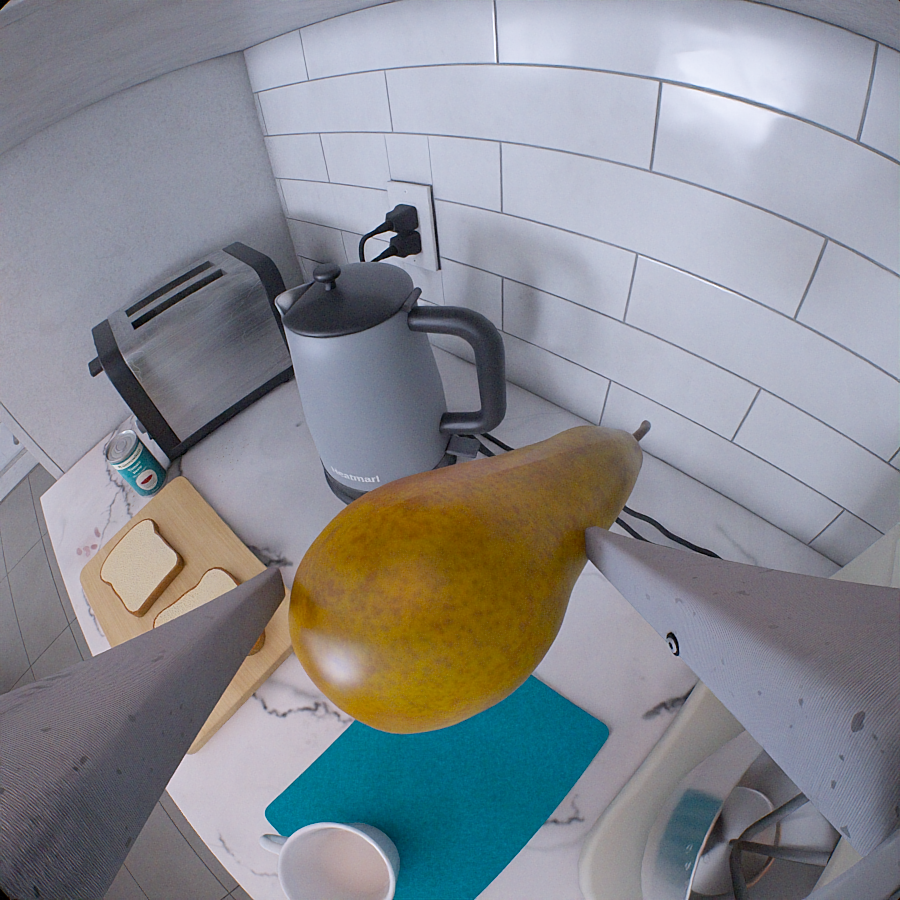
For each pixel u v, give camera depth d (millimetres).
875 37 102
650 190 308
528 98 313
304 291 387
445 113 374
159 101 415
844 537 363
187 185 530
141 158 448
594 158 321
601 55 247
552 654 377
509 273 477
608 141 300
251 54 450
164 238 548
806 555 402
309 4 236
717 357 368
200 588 406
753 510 443
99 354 426
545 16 244
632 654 368
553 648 381
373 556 93
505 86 316
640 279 374
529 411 570
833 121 170
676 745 282
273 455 553
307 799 297
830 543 381
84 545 476
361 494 457
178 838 834
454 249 506
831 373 289
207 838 265
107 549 453
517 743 325
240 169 584
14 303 396
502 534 100
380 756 323
